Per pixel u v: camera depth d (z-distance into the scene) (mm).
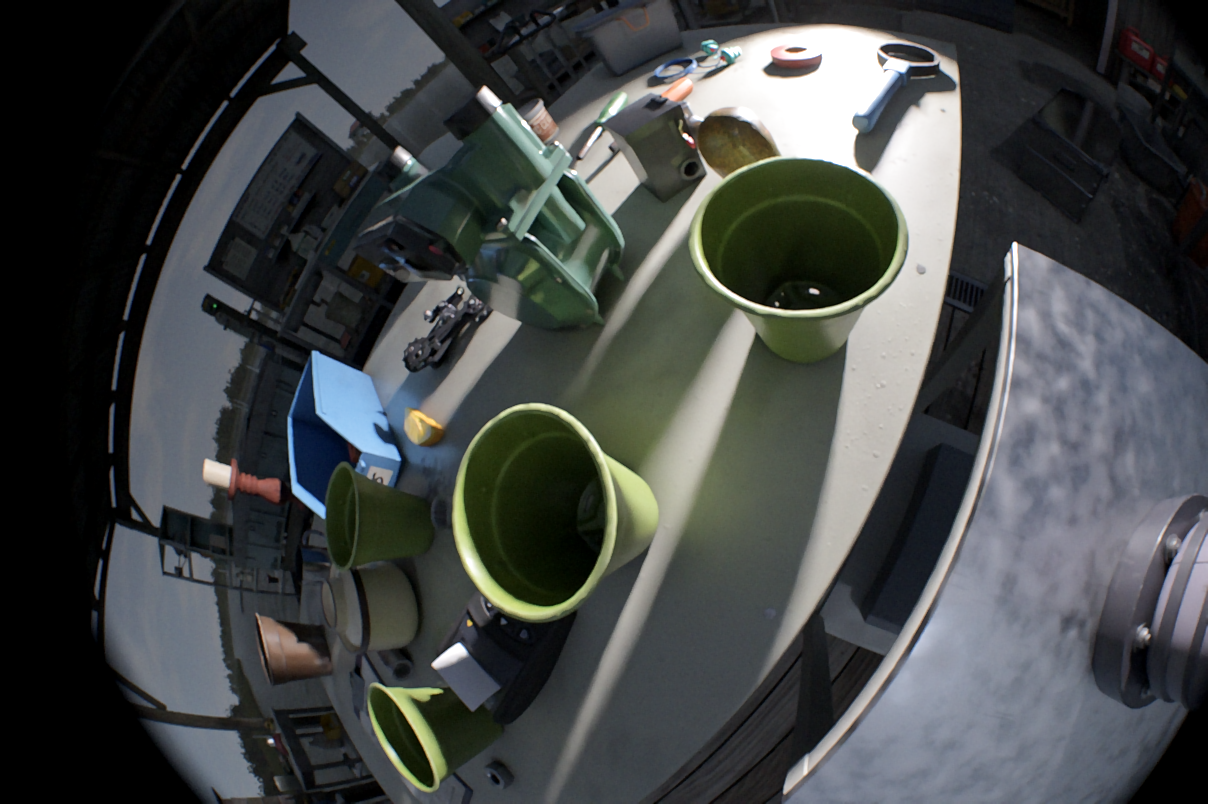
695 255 182
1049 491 169
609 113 467
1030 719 91
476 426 359
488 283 248
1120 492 126
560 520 257
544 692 230
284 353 1557
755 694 799
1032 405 196
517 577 186
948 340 945
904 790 114
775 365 262
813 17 1996
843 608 655
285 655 265
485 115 142
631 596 240
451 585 304
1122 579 90
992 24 1223
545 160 191
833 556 202
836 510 212
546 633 221
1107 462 143
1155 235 493
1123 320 157
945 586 187
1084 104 530
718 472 251
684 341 298
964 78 1220
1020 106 1013
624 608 238
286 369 1585
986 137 1068
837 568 198
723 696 189
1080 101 542
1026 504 176
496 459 211
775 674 807
